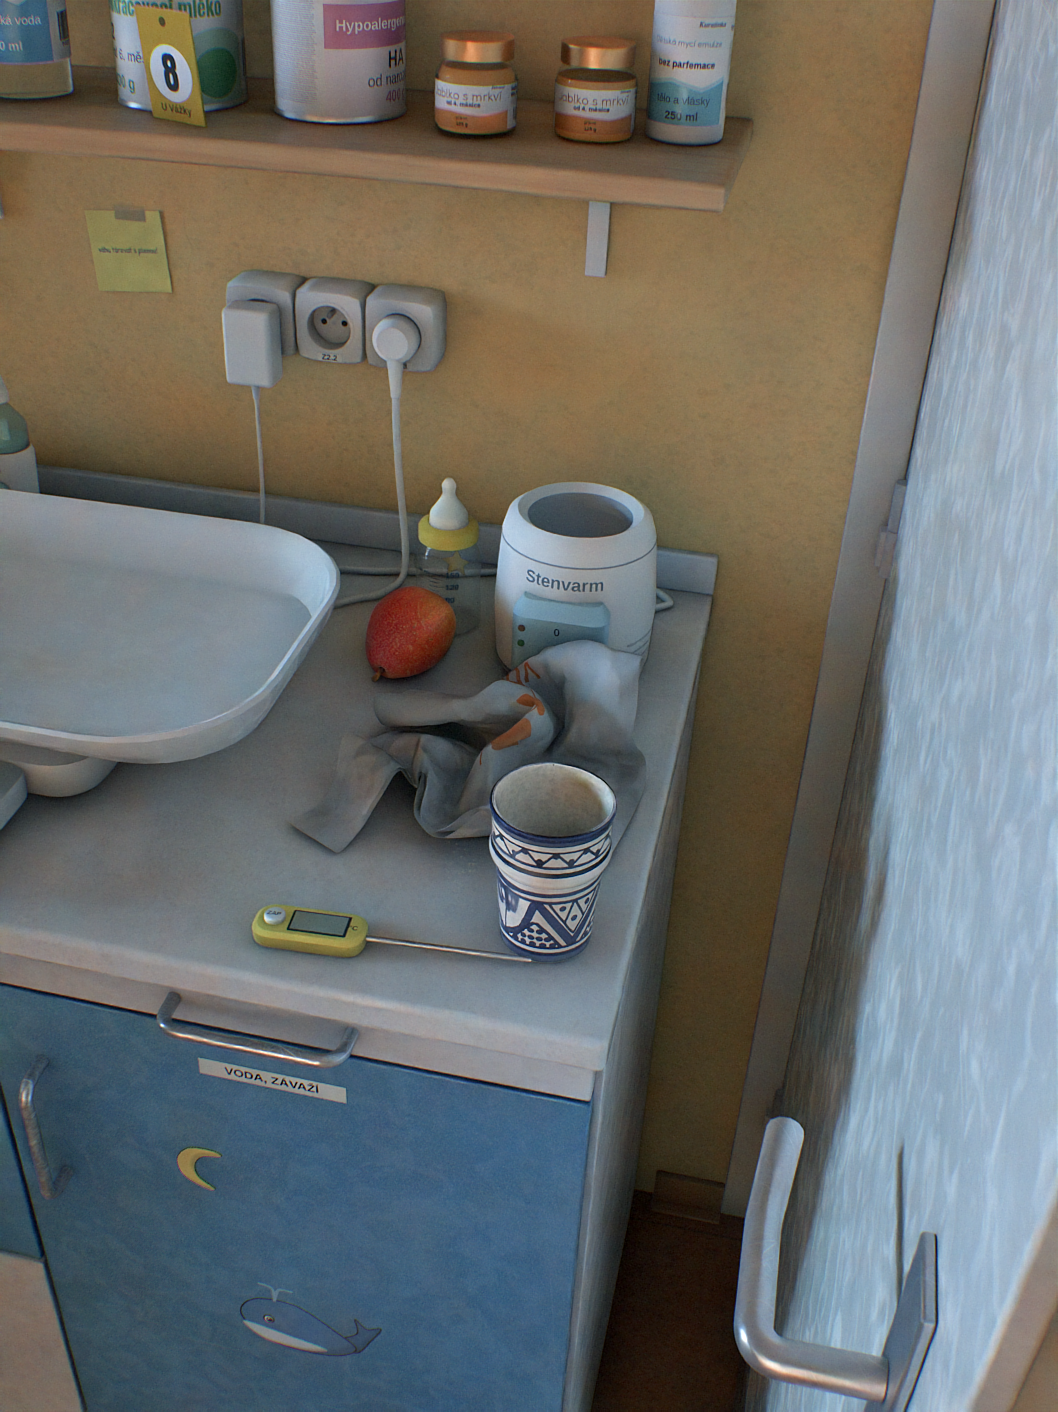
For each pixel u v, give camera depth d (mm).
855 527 1302
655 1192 1861
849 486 1295
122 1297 1222
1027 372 639
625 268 1232
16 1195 1172
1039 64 748
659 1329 1715
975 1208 467
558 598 1161
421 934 969
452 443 1358
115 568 1243
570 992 930
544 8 1132
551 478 1355
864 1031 898
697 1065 1735
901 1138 661
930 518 988
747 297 1223
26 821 1051
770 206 1178
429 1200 1052
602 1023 908
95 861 1018
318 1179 1068
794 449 1287
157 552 1246
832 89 1118
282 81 1060
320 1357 1204
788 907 1557
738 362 1255
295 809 1076
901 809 889
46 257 1343
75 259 1338
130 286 1340
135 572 1239
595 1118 991
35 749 1048
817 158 1149
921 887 735
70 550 1257
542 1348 1125
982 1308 431
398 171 998
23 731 979
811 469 1294
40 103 1098
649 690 1229
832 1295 833
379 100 1063
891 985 796
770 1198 610
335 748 1142
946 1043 579
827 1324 834
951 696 735
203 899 989
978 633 672
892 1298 608
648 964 1313
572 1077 947
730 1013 1677
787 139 1146
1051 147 662
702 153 1030
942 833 689
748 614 1388
